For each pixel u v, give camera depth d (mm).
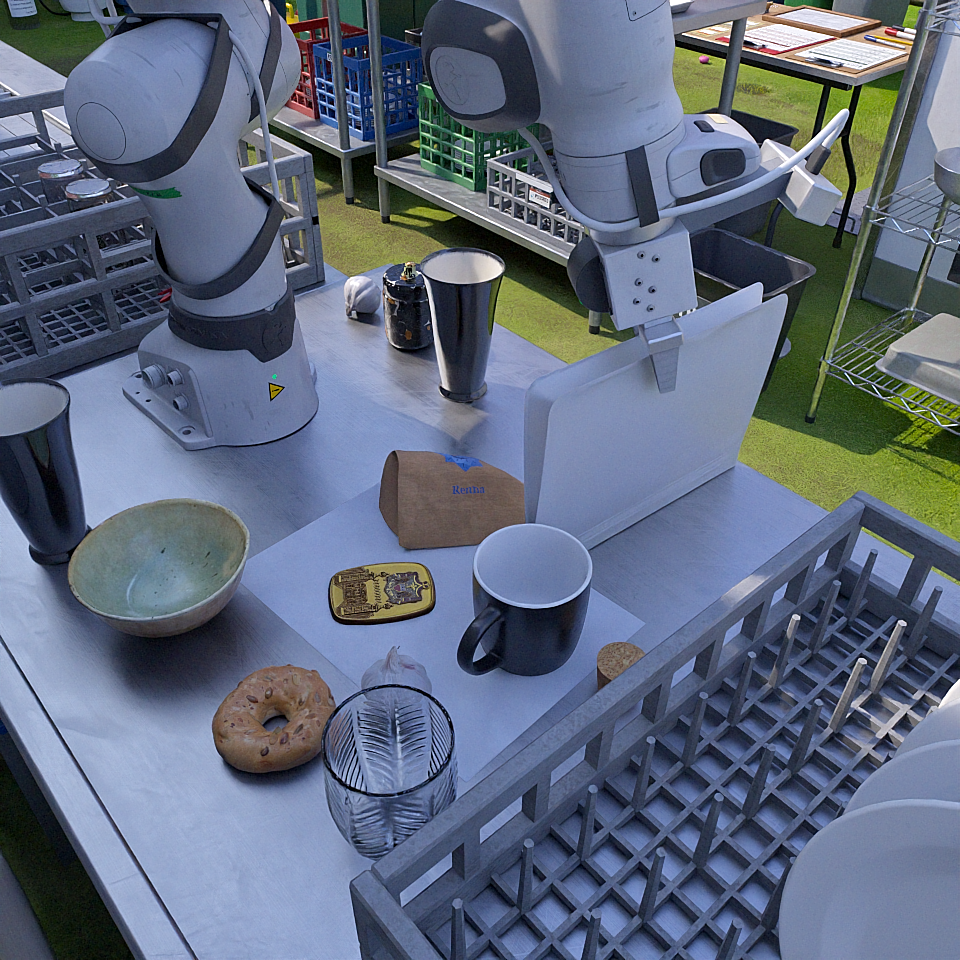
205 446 935
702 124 618
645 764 580
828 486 2324
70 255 1219
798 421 2546
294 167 1213
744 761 641
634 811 614
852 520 720
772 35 2900
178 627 696
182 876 585
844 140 3080
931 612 685
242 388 911
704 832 560
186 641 737
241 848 600
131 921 463
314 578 793
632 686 582
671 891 569
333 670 715
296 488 888
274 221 846
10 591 778
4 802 1615
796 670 708
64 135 1685
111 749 658
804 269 2460
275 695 669
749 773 634
